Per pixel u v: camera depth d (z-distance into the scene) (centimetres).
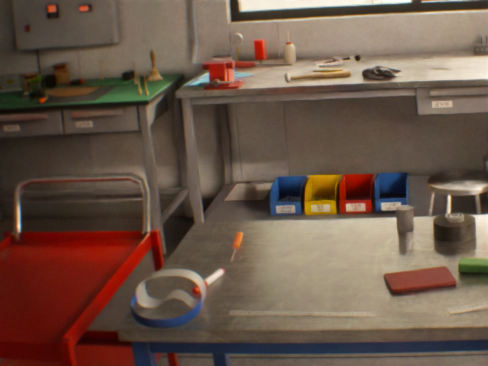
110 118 462.9
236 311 211.2
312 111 519.1
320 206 466.6
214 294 221.3
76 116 460.7
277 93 442.6
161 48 517.4
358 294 216.9
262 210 478.8
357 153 522.9
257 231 261.7
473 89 429.8
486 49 487.9
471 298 210.7
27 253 265.0
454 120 513.4
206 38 513.8
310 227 262.4
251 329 202.1
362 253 241.4
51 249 267.5
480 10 500.6
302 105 518.7
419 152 519.7
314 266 234.8
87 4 505.4
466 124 513.4
